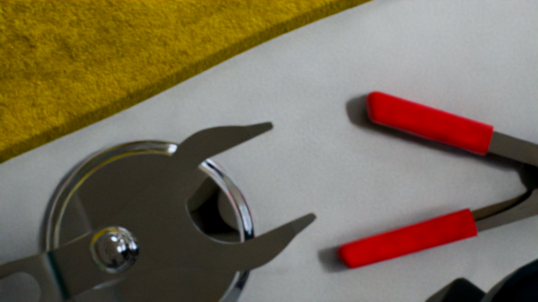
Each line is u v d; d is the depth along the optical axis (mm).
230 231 591
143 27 604
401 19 608
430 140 605
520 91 606
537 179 604
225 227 591
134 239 465
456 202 604
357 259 588
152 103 607
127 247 453
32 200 606
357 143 606
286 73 607
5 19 606
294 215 604
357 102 606
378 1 609
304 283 603
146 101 607
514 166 604
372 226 604
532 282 386
